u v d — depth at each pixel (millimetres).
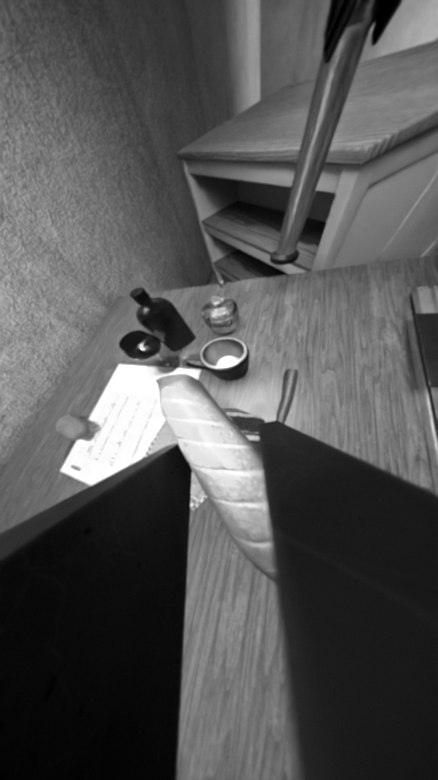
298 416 325
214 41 1210
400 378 302
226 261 1385
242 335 450
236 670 217
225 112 1524
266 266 1210
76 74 545
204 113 1228
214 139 761
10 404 517
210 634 237
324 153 227
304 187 257
